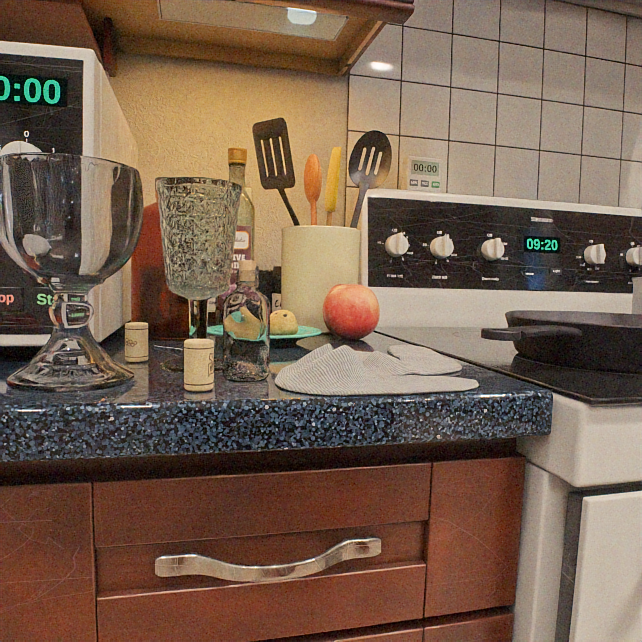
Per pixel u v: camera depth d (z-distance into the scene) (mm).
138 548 401
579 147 1161
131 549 400
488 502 460
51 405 347
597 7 1137
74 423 348
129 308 781
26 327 490
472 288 1008
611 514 410
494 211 1023
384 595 445
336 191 781
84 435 350
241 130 995
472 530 459
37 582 377
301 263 818
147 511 392
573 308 1066
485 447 479
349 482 428
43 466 392
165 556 399
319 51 975
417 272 981
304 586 427
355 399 395
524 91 1117
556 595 466
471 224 1010
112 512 386
